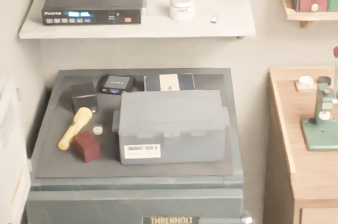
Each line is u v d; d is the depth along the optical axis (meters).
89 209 1.817
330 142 2.026
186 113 1.912
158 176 1.849
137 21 1.996
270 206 2.475
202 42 2.334
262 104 2.461
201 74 2.311
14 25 1.992
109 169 1.875
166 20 2.033
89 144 1.893
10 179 1.544
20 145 1.639
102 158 1.917
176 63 2.373
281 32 2.319
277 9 2.277
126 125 1.864
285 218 2.087
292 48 2.350
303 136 2.085
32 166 1.893
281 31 2.317
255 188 2.652
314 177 1.917
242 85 2.421
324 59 2.373
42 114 2.357
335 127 2.092
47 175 1.854
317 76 2.364
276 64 2.380
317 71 2.354
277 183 2.269
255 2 2.263
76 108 2.099
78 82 2.273
